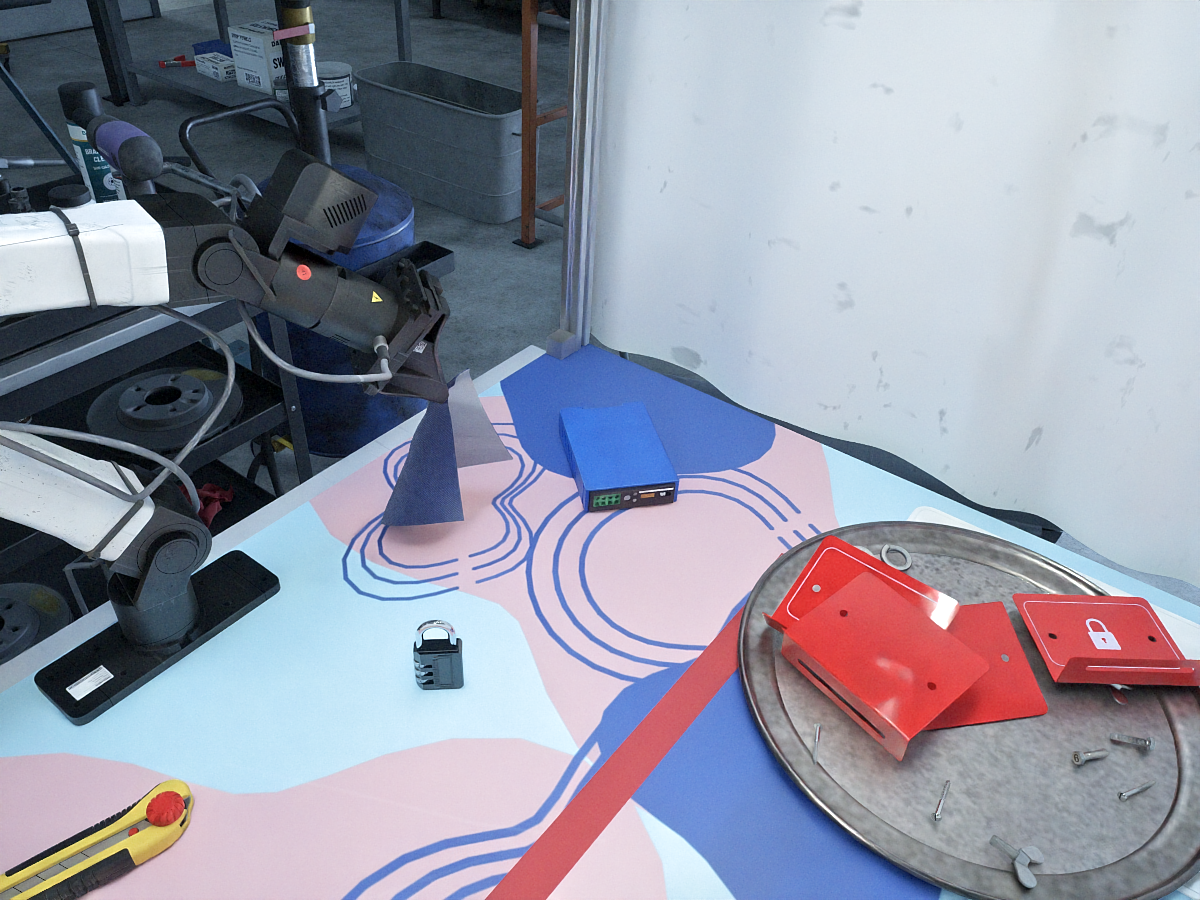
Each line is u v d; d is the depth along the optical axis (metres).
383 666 0.776
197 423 1.697
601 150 1.085
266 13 6.300
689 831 0.671
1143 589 0.899
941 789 0.706
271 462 2.111
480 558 0.886
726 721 0.750
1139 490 0.881
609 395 1.124
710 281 1.091
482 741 0.723
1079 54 0.751
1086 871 0.655
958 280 0.911
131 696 0.739
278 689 0.752
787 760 0.712
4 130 4.246
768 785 0.704
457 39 5.994
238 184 1.730
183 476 0.670
